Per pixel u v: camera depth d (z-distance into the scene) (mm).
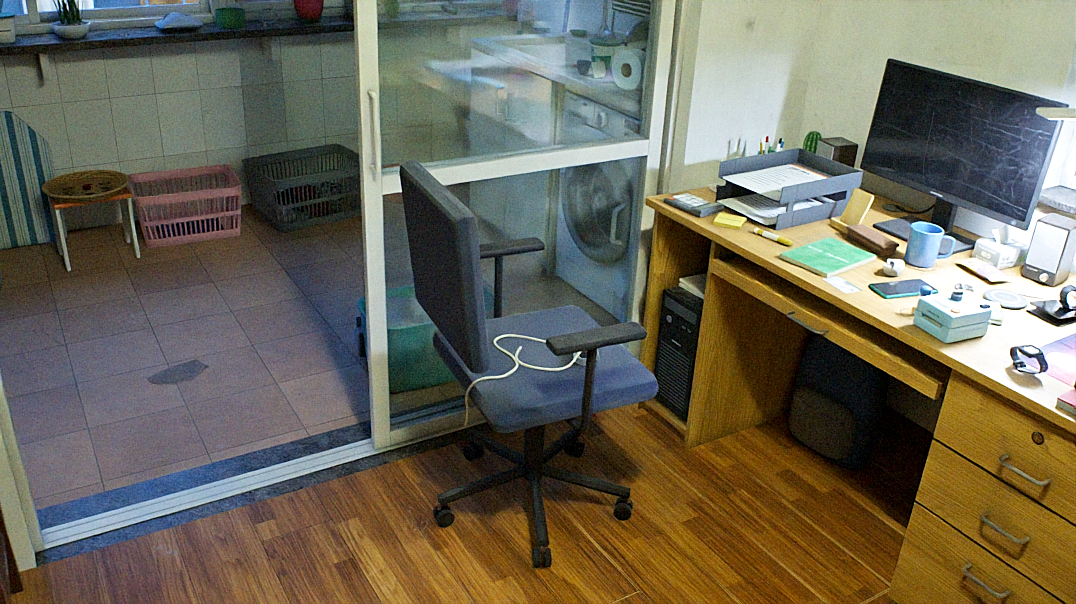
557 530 2483
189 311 3536
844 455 2747
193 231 4236
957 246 2429
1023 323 2056
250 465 2681
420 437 2841
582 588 2289
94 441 2749
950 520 2003
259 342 3342
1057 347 1954
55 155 4047
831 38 2887
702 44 2710
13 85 3848
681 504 2605
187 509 2490
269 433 2831
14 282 3698
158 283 3746
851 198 2549
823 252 2354
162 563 2298
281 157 4516
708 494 2651
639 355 3237
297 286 3776
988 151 2319
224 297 3657
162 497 2524
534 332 2471
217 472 2644
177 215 4353
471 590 2266
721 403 2843
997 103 2282
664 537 2475
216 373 3135
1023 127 2232
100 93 4043
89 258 3939
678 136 2859
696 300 2771
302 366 3202
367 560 2346
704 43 2713
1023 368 1859
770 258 2333
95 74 4002
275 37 4183
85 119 4053
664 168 2911
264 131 4505
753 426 2981
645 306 2890
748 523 2540
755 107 2926
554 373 2282
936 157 2449
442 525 2466
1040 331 2023
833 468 2788
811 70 2984
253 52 4324
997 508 1892
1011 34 2372
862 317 2088
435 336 2462
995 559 1919
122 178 3944
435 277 2138
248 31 4062
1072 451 1723
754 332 2788
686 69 2765
